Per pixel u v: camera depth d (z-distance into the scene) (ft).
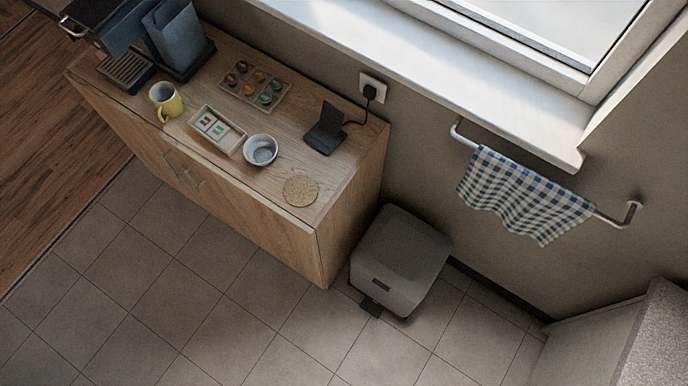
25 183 7.618
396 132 4.815
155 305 6.821
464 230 5.780
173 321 6.729
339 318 6.727
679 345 3.719
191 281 6.957
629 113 2.911
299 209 4.318
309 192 4.363
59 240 7.218
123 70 4.780
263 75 4.786
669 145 2.925
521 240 5.116
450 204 5.426
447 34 3.871
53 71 8.509
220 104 4.780
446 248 5.595
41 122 8.079
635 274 4.331
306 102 4.780
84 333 6.670
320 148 4.509
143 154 6.277
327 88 4.916
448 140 4.368
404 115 4.465
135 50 4.907
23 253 7.148
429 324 6.682
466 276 6.950
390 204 5.852
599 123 3.122
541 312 6.445
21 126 8.051
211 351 6.562
